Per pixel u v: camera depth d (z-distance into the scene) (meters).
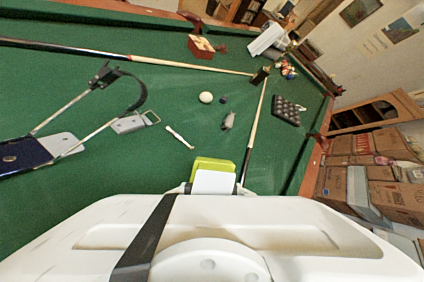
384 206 0.893
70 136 0.256
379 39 1.611
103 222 0.069
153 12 0.515
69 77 0.307
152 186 0.289
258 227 0.070
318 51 2.023
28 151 0.219
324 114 0.940
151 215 0.071
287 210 0.085
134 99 0.358
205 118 0.448
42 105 0.262
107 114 0.310
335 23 1.723
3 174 0.187
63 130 0.260
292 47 0.497
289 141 0.633
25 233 0.190
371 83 1.937
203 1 2.811
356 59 1.849
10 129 0.228
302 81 1.183
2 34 0.283
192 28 0.618
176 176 0.321
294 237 0.063
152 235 0.054
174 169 0.326
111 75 0.193
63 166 0.238
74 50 0.324
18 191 0.203
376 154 1.299
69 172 0.238
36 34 0.315
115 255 0.050
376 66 1.787
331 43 1.878
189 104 0.442
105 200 0.093
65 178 0.233
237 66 0.725
